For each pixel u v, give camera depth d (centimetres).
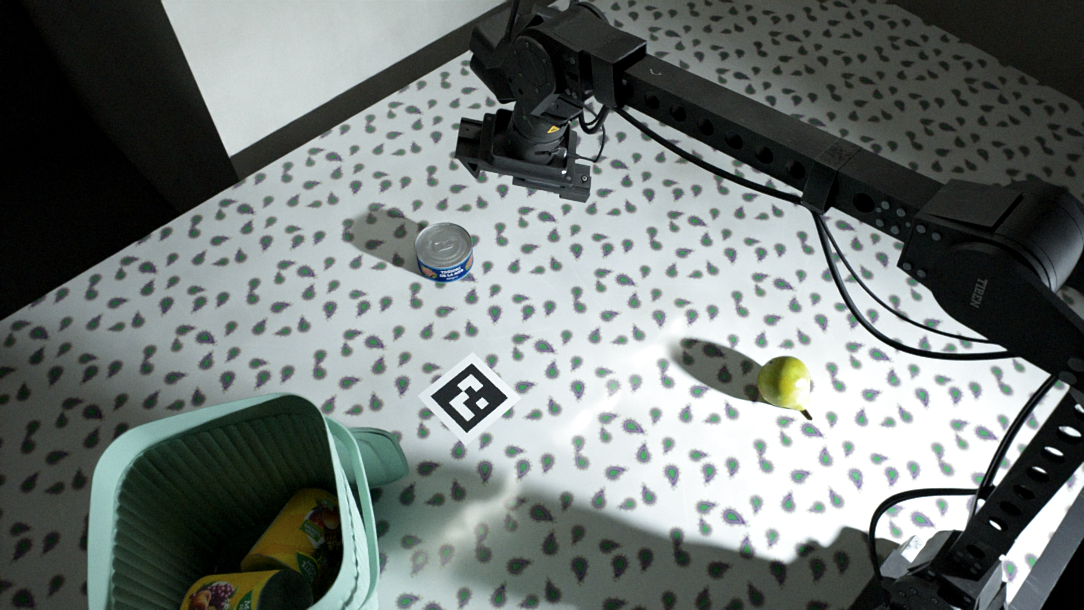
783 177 55.4
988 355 54.4
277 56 125.2
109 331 107.1
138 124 178.4
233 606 69.9
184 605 72.6
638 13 152.1
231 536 87.5
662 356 107.2
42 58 219.2
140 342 106.2
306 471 82.0
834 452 99.6
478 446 98.8
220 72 119.2
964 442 100.8
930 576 68.0
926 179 50.0
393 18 138.7
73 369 103.5
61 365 103.8
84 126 237.5
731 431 100.9
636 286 113.9
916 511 95.3
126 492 69.1
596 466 97.7
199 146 143.2
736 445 99.8
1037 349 44.6
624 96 63.4
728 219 121.9
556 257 116.6
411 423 100.4
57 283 203.4
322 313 109.8
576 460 98.1
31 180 224.2
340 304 110.7
